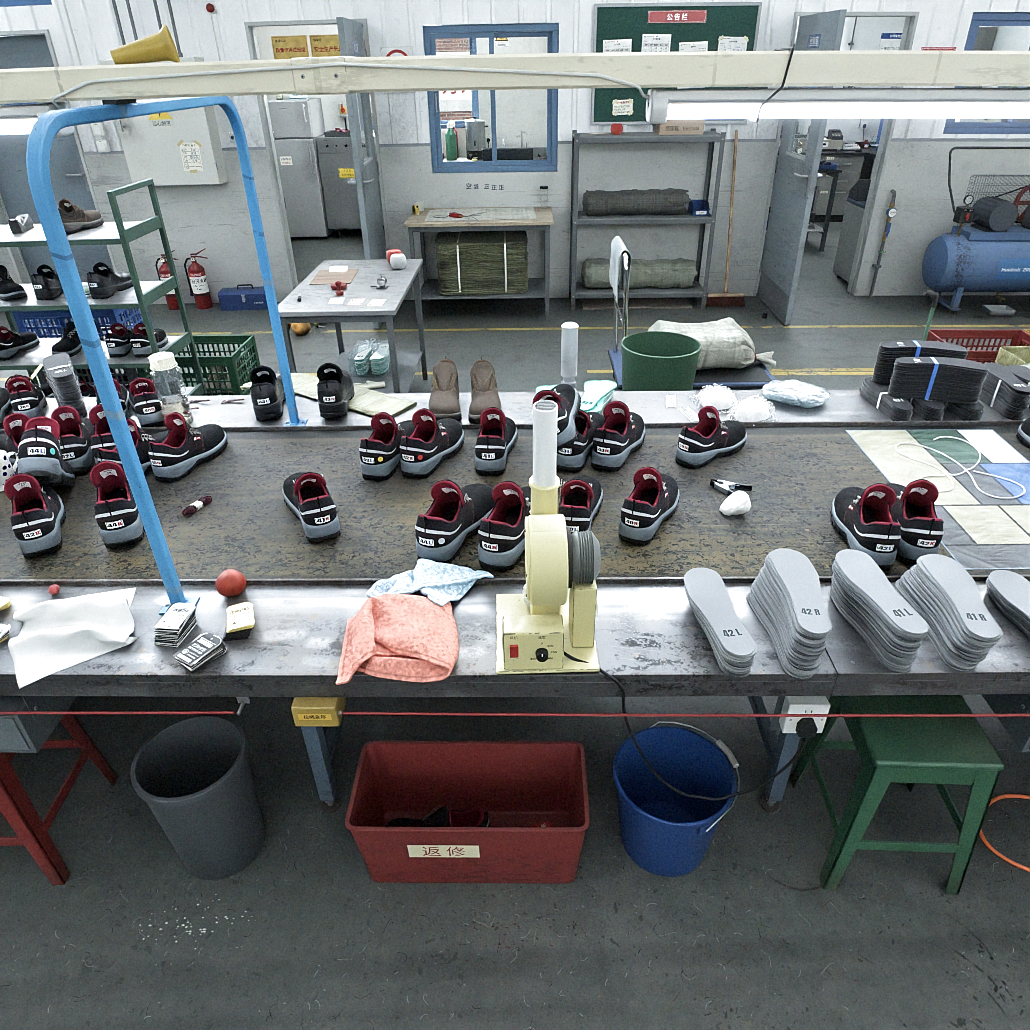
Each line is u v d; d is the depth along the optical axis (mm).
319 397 2340
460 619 1533
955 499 1912
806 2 5117
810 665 1359
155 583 1647
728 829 1933
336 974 1636
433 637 1438
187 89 1295
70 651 1461
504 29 5247
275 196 5840
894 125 5507
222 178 5670
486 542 1628
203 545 1783
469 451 2189
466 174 5744
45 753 2177
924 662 1402
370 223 5324
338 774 2103
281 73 1281
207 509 1927
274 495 1984
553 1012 1563
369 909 1763
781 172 5567
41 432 1795
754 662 1410
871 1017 1541
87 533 1837
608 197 5560
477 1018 1556
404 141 5637
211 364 4290
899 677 1385
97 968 1649
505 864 1755
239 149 1928
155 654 1454
